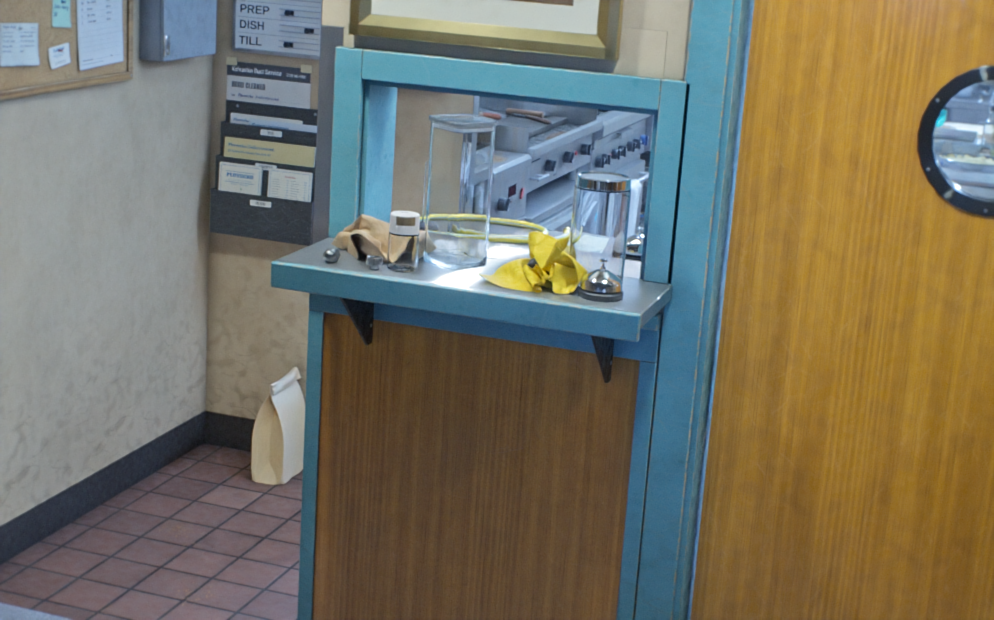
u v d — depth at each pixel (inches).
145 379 188.85
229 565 169.44
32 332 165.43
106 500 184.28
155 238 186.44
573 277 119.98
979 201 118.26
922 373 122.44
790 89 121.05
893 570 126.53
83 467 178.54
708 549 131.20
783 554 129.20
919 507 124.76
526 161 217.84
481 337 130.92
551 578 133.59
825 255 122.90
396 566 138.15
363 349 134.66
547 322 117.17
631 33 121.92
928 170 118.86
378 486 137.03
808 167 121.87
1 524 165.01
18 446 165.93
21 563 166.61
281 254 195.96
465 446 133.53
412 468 135.59
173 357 194.52
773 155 122.53
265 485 192.35
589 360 128.31
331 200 132.33
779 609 130.33
